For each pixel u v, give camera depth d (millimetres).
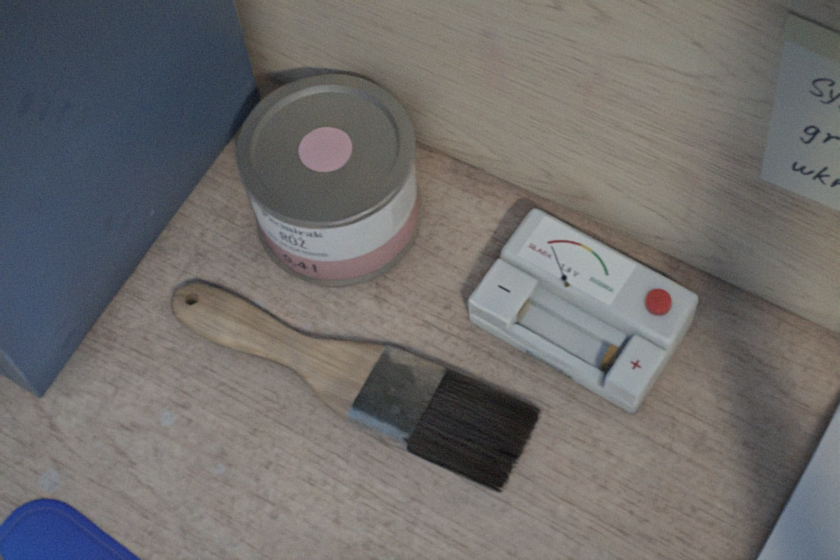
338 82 731
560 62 650
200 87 743
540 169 748
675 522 676
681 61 597
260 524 689
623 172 704
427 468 700
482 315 720
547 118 700
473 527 682
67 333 726
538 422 705
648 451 697
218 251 772
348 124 722
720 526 674
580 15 609
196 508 695
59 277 693
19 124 598
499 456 684
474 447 690
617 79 636
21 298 666
